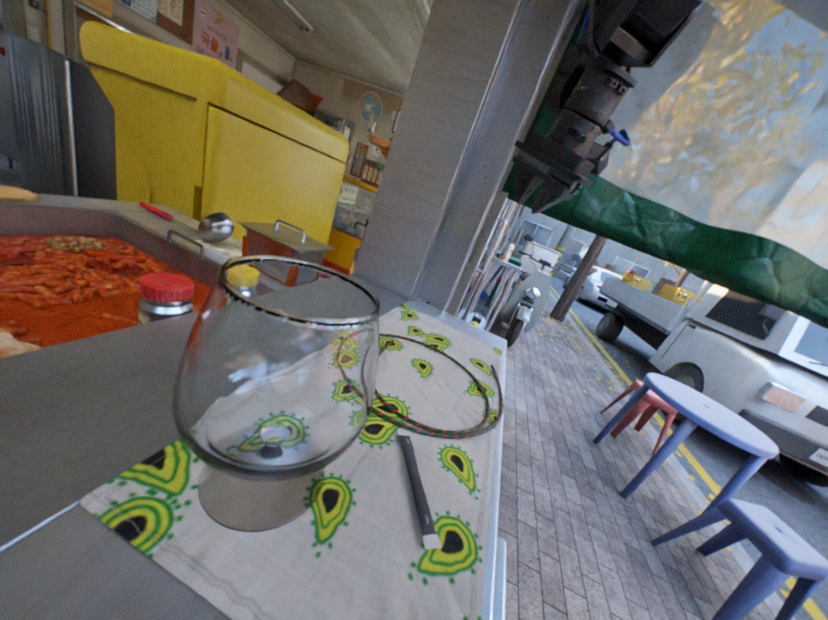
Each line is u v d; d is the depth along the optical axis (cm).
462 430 32.8
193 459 20.0
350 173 481.4
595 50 31.1
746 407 257.6
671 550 153.7
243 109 101.0
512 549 122.6
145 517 16.3
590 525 149.5
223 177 104.8
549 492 160.3
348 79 444.0
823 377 242.8
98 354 24.7
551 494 159.5
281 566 16.5
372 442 27.1
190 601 14.1
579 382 331.7
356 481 23.0
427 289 72.6
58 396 20.4
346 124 440.3
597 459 206.1
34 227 58.6
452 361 48.4
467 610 17.9
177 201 111.4
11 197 56.0
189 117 100.0
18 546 13.5
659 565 142.0
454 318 69.2
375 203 65.0
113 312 47.7
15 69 205.3
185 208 111.2
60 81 204.5
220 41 354.9
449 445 30.6
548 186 38.0
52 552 13.8
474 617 17.8
